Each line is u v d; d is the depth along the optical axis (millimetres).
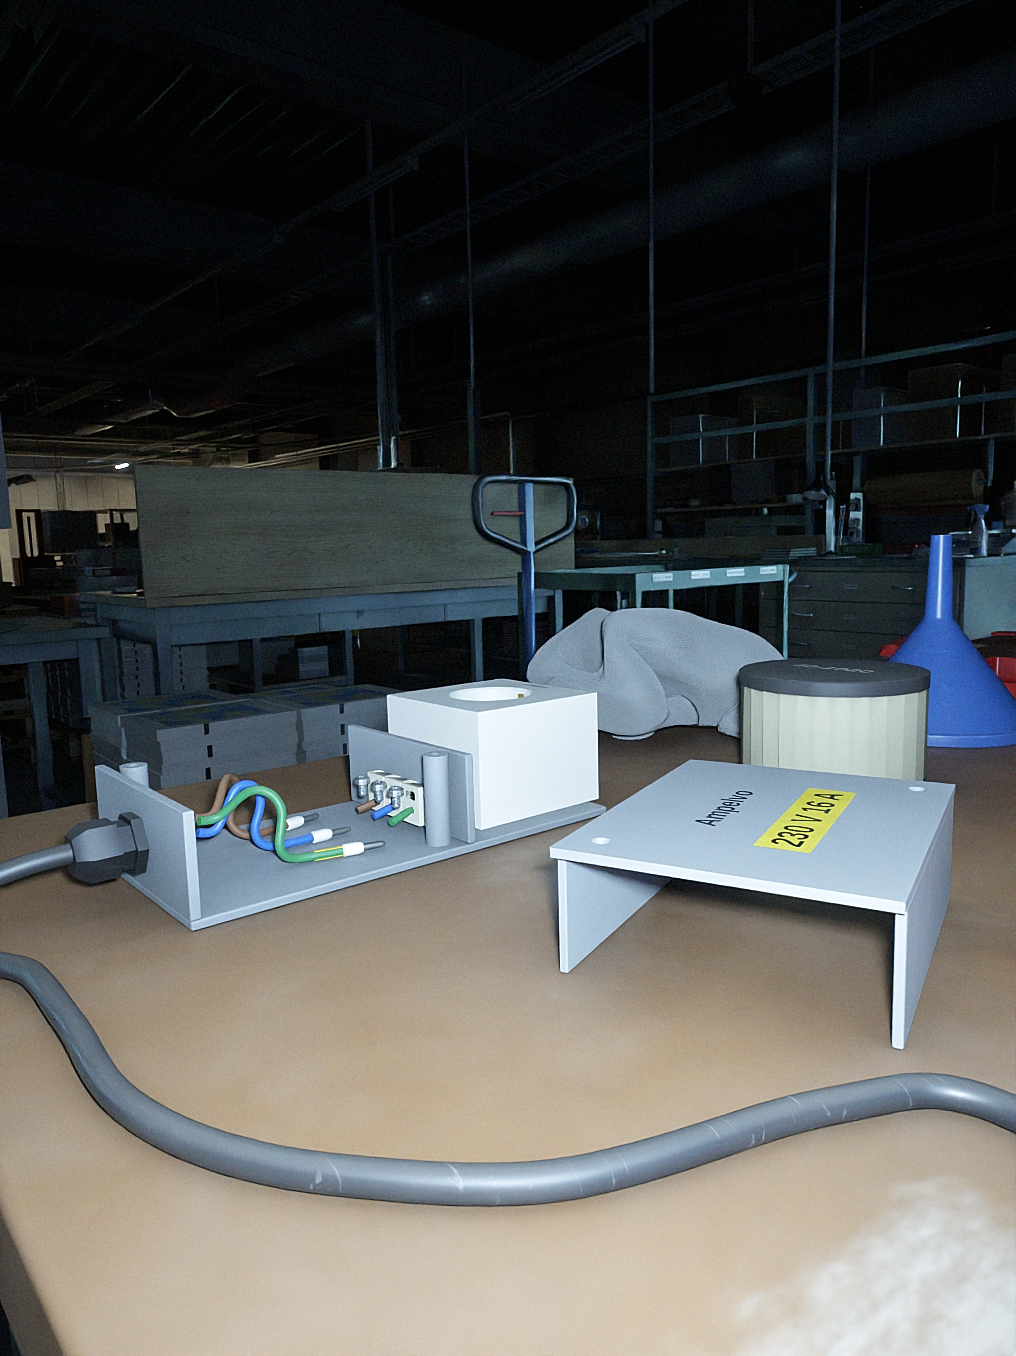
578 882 287
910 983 244
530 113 8150
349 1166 189
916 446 5211
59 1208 190
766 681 462
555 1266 171
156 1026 260
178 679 5098
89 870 338
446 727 428
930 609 607
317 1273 171
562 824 430
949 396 4971
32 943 318
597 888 300
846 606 4626
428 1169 187
